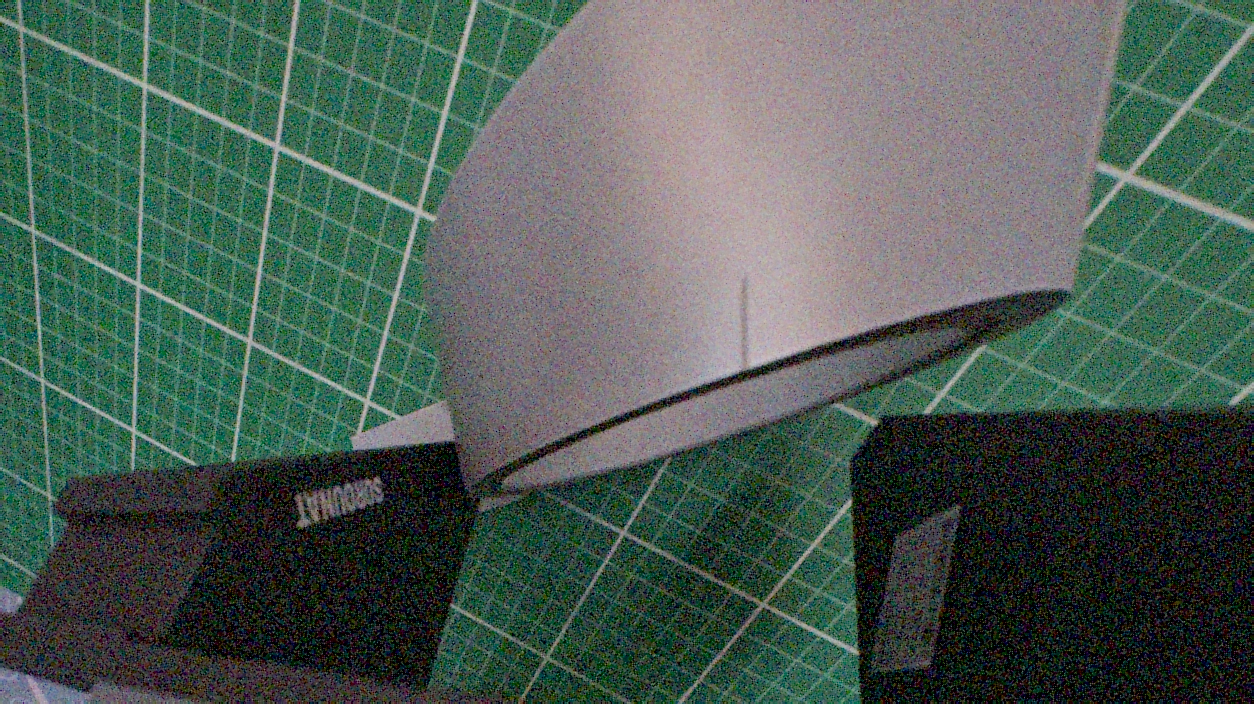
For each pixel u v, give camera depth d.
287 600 0.054
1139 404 0.096
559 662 0.160
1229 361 0.090
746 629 0.137
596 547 0.141
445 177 0.117
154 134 0.134
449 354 0.072
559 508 0.140
